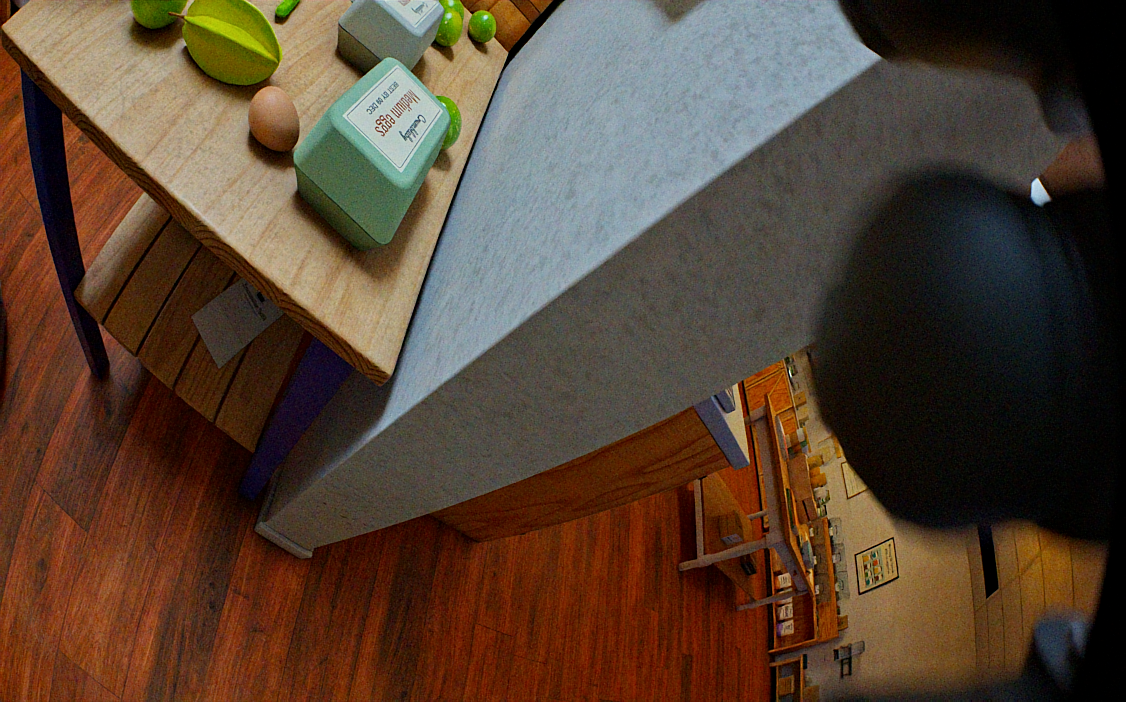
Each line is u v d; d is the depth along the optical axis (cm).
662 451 74.5
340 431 49.1
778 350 19.4
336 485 48.1
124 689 49.4
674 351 21.6
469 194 47.5
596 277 19.6
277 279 27.9
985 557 126.9
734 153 13.7
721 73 16.4
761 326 18.7
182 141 24.1
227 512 82.3
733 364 21.1
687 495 264.0
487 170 45.9
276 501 75.9
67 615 44.6
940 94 6.4
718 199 14.9
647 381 23.8
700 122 16.5
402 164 29.7
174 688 58.6
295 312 29.6
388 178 28.5
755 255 16.1
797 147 12.0
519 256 27.0
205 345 59.3
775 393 482.9
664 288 18.9
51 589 43.2
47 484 49.1
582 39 40.9
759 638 328.2
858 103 9.4
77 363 61.5
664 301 19.5
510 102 55.3
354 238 32.6
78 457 57.3
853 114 9.8
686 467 76.8
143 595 61.0
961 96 5.6
